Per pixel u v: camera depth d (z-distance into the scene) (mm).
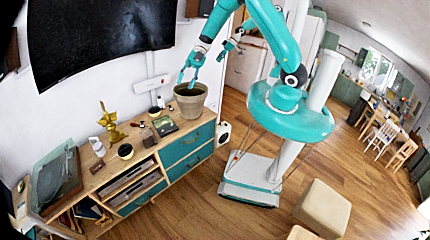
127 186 629
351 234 829
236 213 1055
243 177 1113
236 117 2150
